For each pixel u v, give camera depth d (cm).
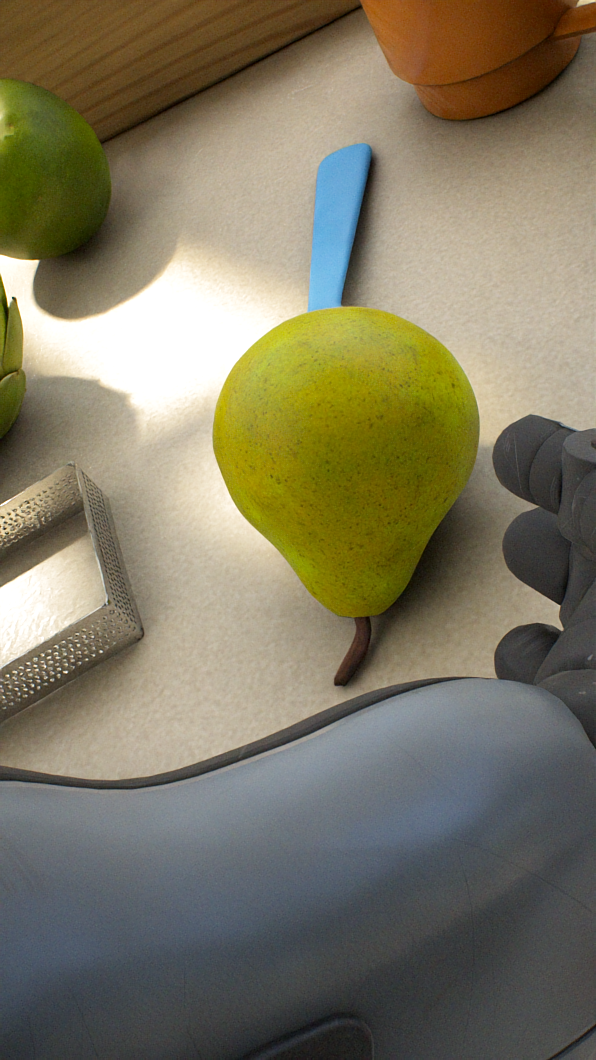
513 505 29.4
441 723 10.3
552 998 10.7
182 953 8.6
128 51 50.4
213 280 42.4
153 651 32.1
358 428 25.2
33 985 7.9
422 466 26.0
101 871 8.5
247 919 8.9
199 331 40.8
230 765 10.0
